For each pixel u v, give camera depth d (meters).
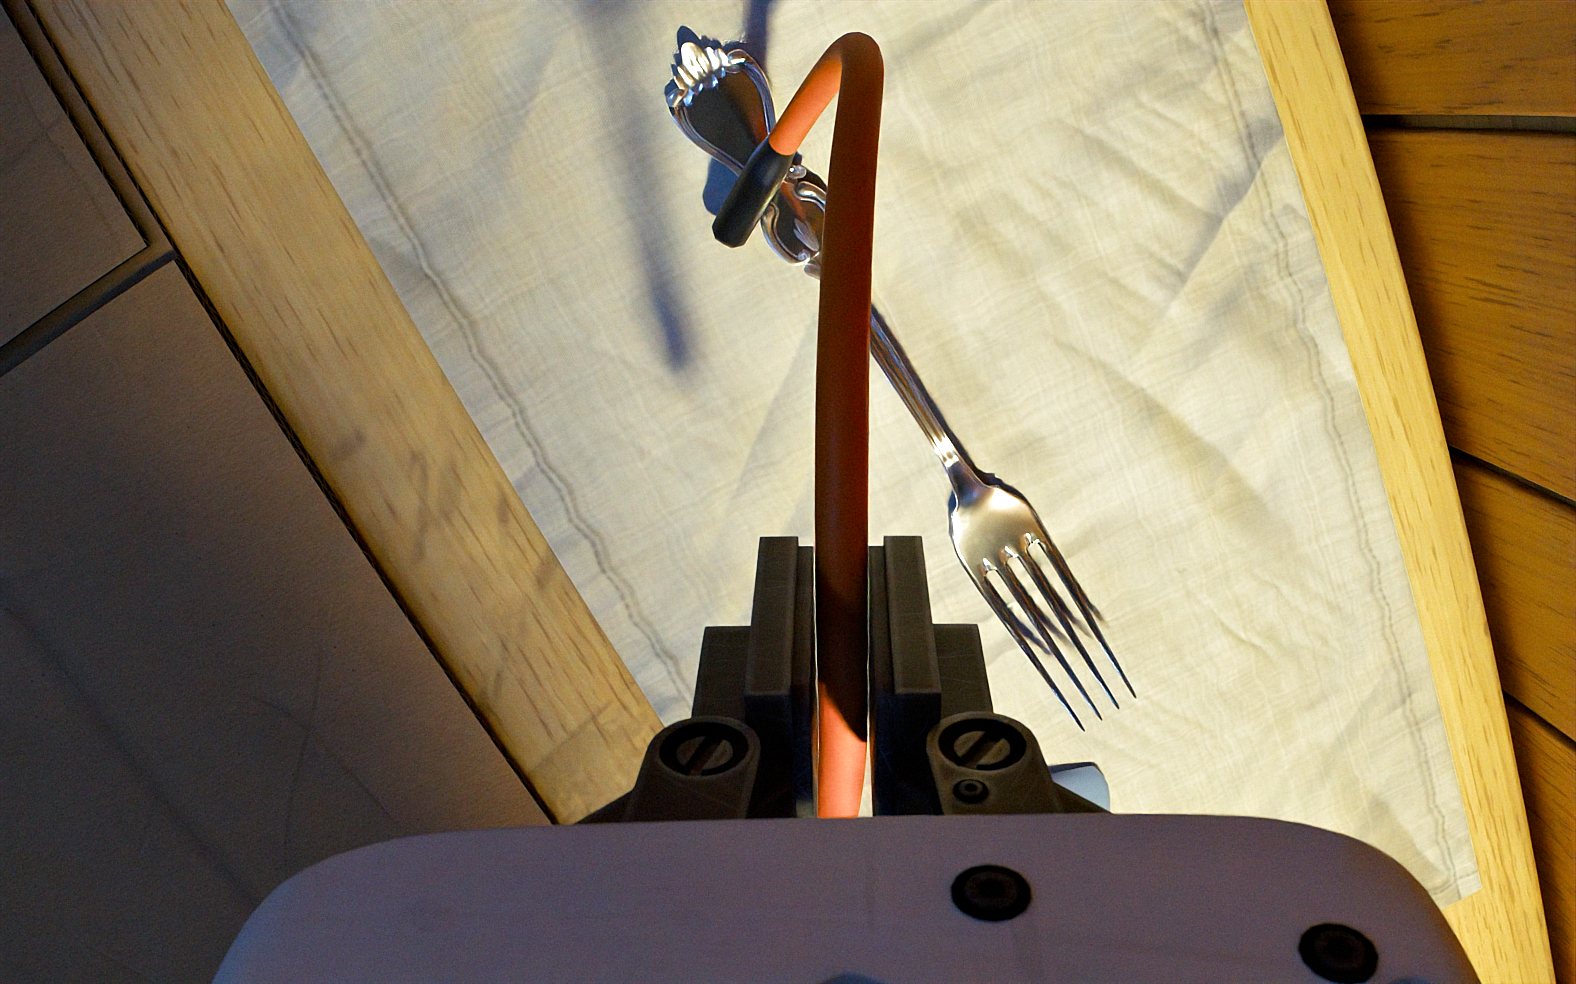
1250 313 0.333
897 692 0.135
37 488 0.272
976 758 0.134
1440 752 0.421
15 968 0.328
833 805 0.188
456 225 0.276
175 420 0.274
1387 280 0.338
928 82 0.286
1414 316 0.346
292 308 0.276
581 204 0.281
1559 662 0.376
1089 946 0.091
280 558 0.297
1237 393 0.344
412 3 0.250
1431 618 0.396
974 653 0.157
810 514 0.333
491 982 0.084
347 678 0.316
